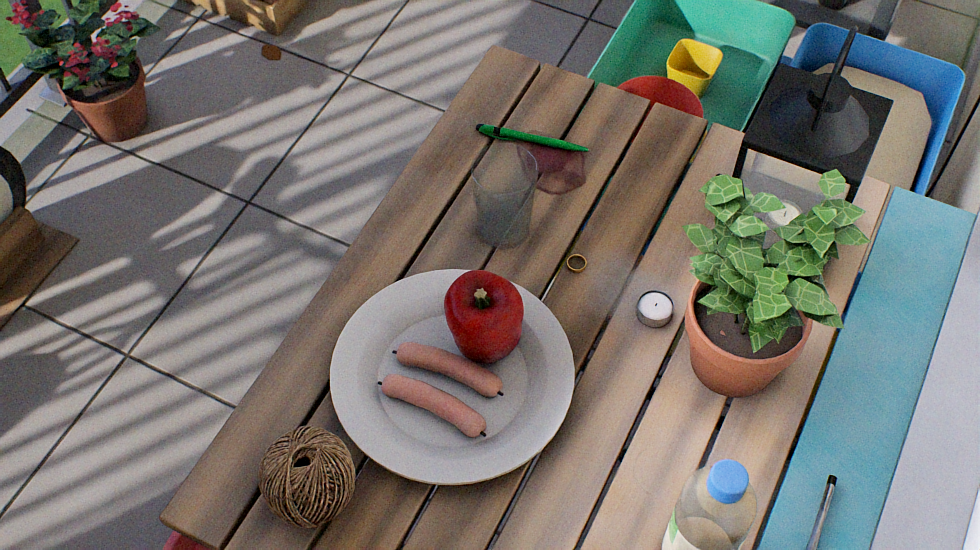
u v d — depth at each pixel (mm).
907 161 1698
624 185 1283
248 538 1044
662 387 1133
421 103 2384
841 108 1061
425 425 1105
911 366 1146
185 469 1905
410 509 1060
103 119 2240
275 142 2322
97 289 2115
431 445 1091
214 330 2063
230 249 2167
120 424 1954
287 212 2218
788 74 1133
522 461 1063
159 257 2156
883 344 1161
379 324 1158
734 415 1115
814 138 1069
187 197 2240
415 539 1043
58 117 2363
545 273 1214
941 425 1007
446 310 1095
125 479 1895
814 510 1058
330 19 2531
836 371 1143
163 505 1868
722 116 1817
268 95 2398
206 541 1043
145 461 1914
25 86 2283
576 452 1093
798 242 994
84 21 2176
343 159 2296
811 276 988
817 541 1026
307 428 1043
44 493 1881
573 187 1281
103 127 2268
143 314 2083
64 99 2227
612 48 1786
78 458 1917
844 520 1052
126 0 2567
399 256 1228
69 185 2258
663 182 1285
